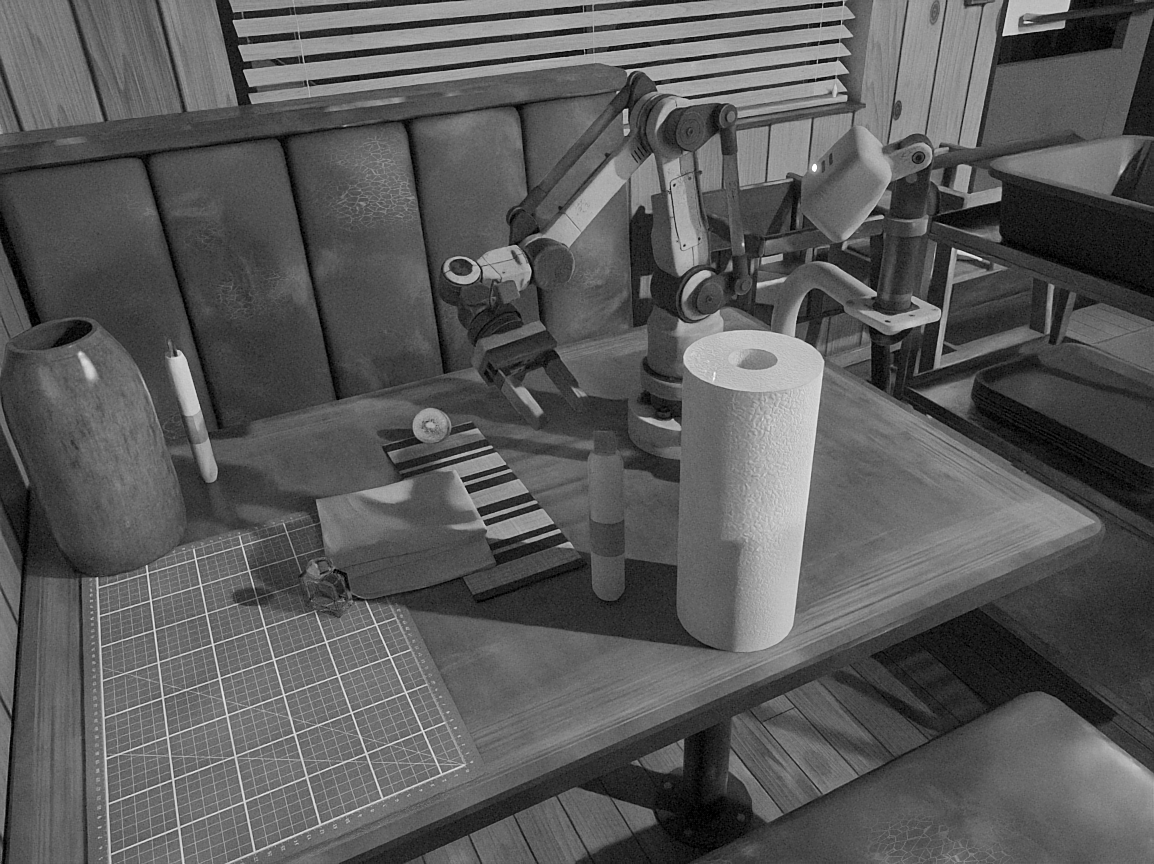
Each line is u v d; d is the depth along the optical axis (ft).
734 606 2.677
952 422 5.462
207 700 2.670
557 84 5.699
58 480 2.961
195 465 3.833
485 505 3.483
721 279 3.451
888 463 3.644
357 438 3.977
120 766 2.474
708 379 2.369
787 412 2.343
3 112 5.239
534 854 4.892
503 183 5.776
